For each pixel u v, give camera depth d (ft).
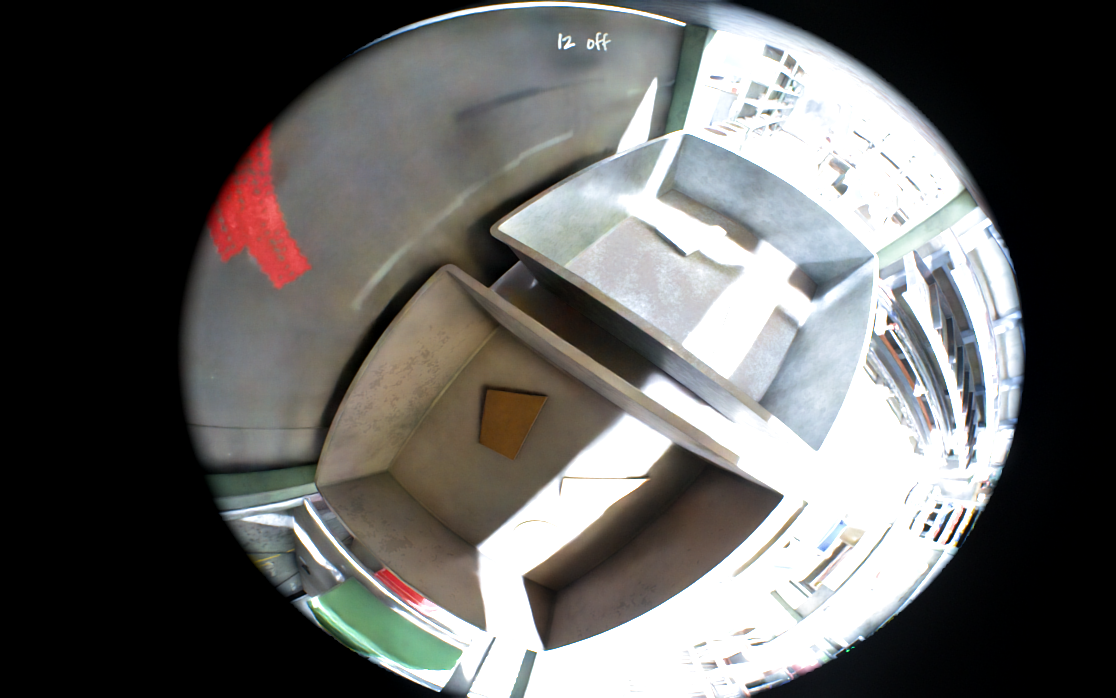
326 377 0.592
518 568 0.814
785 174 6.099
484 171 0.617
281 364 0.363
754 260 1.177
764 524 0.462
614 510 0.906
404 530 0.647
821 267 1.039
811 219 0.852
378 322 0.725
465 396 1.020
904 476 3.362
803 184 6.019
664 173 1.093
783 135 7.572
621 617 0.414
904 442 3.709
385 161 0.320
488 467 0.948
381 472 0.865
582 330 1.099
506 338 1.079
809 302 1.123
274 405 0.353
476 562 0.733
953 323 1.526
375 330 0.733
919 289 1.833
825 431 0.537
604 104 0.620
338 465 0.572
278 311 0.295
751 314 1.102
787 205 0.892
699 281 1.140
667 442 0.975
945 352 1.540
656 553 0.671
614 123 0.776
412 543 0.607
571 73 0.377
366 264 0.527
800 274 1.166
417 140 0.336
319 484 0.467
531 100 0.437
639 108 0.744
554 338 0.583
